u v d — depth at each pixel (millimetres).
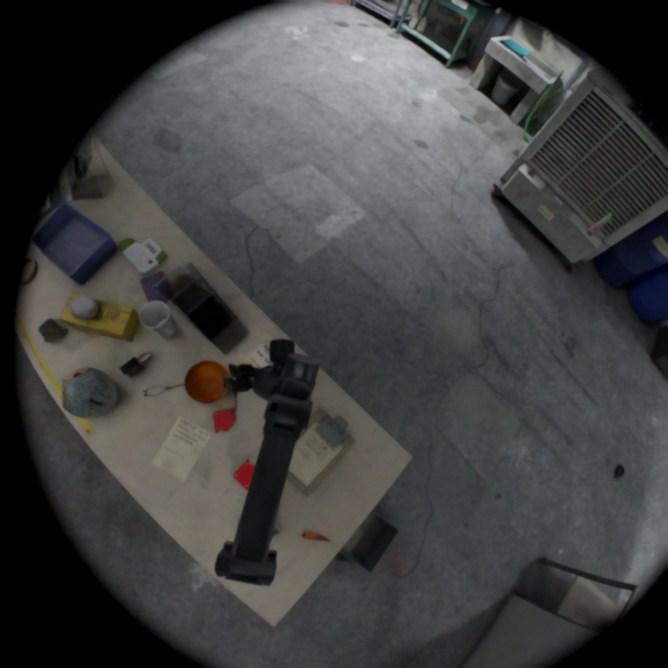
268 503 453
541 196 2460
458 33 3346
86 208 916
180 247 977
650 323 2974
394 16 3189
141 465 778
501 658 1479
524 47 2989
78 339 812
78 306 724
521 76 2911
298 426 506
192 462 818
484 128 3137
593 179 2245
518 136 3288
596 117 1926
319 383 981
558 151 2278
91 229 899
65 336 802
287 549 823
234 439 868
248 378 622
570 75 2952
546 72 3056
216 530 787
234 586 758
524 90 3413
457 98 3182
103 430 772
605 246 2496
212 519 793
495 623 1727
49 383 754
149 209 981
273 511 450
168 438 817
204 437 845
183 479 799
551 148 2275
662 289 2665
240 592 757
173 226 989
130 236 938
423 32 3311
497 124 3239
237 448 863
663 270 2656
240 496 830
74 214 874
